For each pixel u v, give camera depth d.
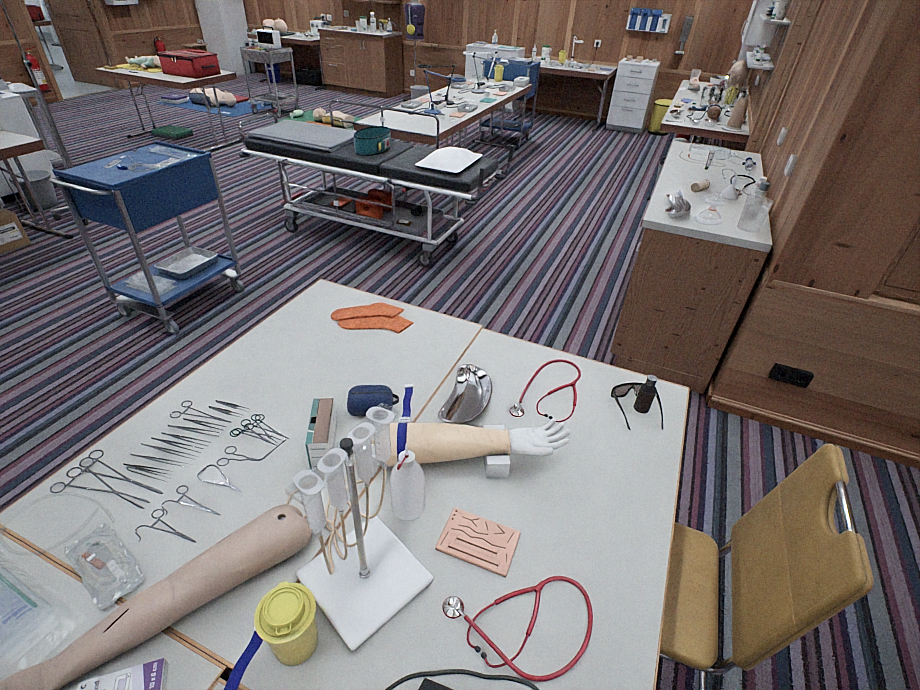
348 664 0.981
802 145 2.356
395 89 8.393
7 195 4.533
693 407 2.682
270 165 5.453
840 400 2.390
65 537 1.167
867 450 2.458
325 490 1.298
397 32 8.011
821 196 1.977
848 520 1.046
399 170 3.379
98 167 2.648
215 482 1.296
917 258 2.003
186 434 1.428
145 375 2.709
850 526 1.034
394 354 1.755
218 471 1.331
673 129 4.591
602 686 0.969
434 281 3.625
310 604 0.937
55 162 4.908
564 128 7.203
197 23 8.883
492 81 5.877
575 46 7.231
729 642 1.745
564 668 0.982
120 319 3.104
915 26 1.622
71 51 8.034
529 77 5.951
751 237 2.274
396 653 1.000
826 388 2.386
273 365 1.682
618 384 1.676
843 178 1.917
